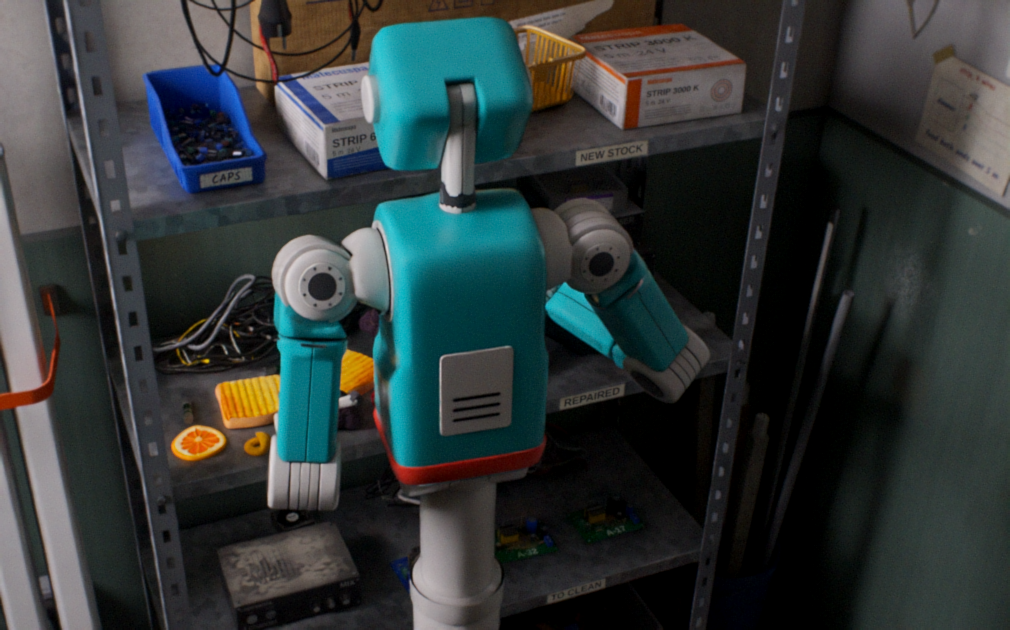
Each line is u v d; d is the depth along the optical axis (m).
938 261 2.102
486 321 1.270
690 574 2.520
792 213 2.399
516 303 1.269
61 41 1.714
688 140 1.718
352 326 2.022
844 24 2.210
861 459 2.410
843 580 2.547
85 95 1.371
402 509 2.267
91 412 2.036
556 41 1.788
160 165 1.602
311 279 1.247
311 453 1.321
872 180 2.220
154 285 1.963
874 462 2.374
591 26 1.894
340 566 2.041
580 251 1.313
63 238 1.867
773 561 2.587
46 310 1.910
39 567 2.153
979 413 2.082
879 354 2.297
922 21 2.029
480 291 1.250
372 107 1.224
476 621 1.507
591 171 2.101
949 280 2.086
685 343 1.462
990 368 2.037
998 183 1.938
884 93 2.147
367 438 1.778
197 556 2.157
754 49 2.171
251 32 1.817
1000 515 2.082
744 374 1.994
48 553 1.866
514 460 1.374
